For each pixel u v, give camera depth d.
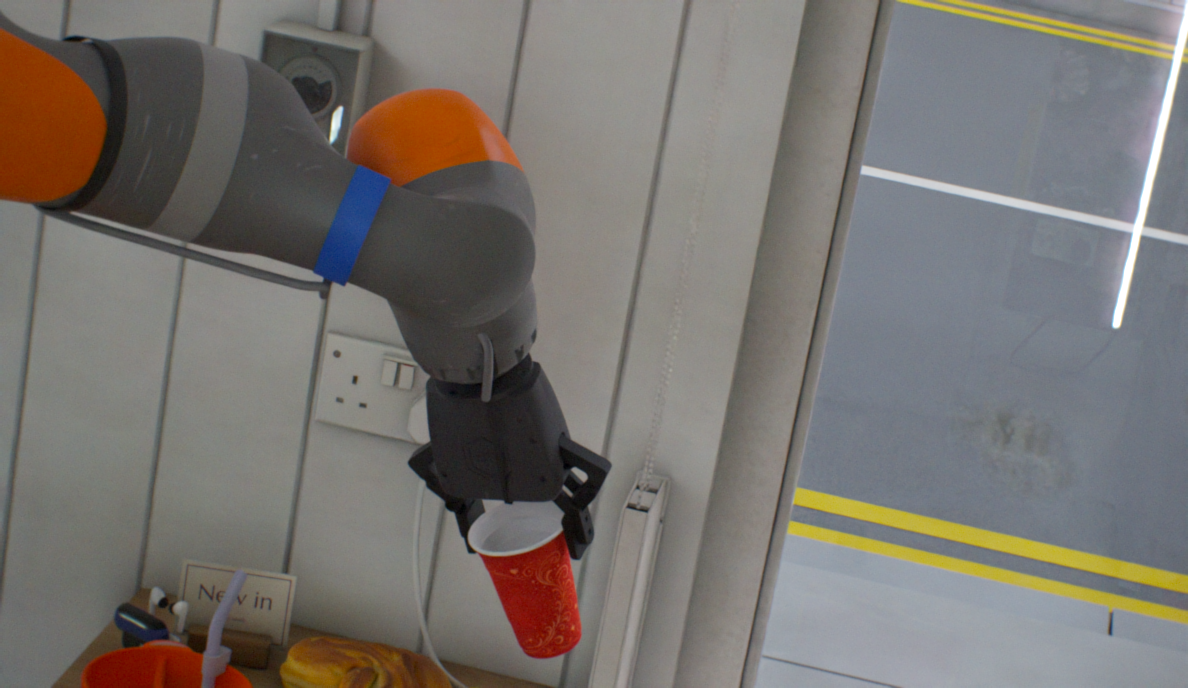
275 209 1.990
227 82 1.981
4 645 2.833
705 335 2.619
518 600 2.243
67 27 2.654
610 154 2.589
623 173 2.592
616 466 2.668
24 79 1.872
